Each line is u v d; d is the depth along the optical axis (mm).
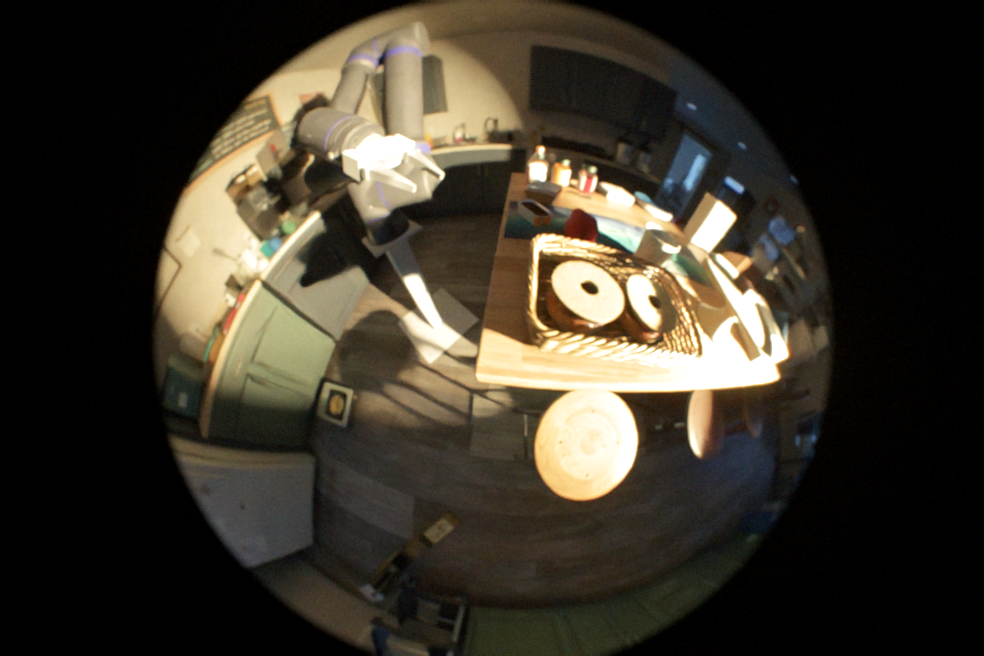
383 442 949
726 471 537
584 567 493
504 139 1495
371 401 1075
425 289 994
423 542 593
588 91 639
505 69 650
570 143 1175
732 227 1246
